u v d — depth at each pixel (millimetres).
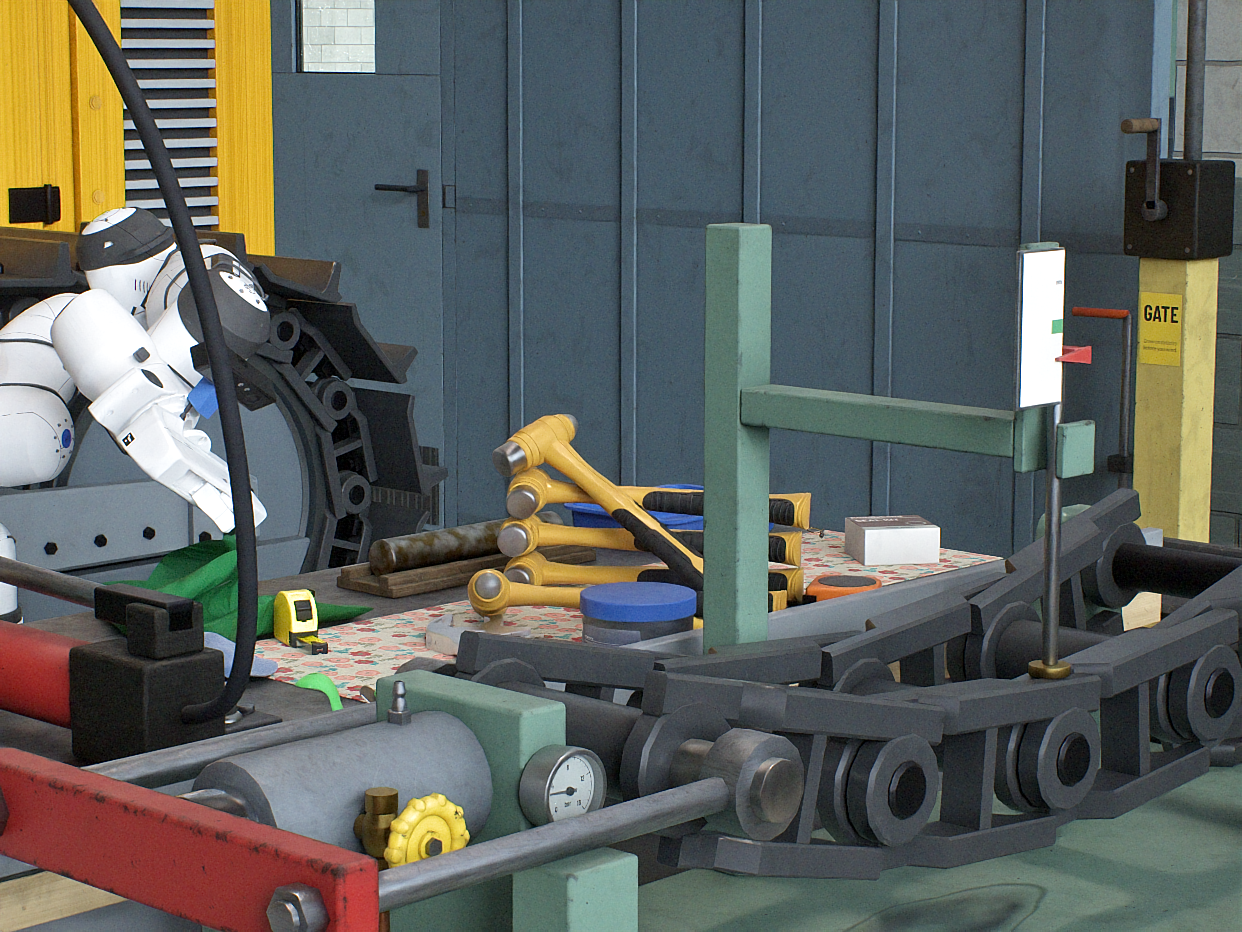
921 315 6569
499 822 1750
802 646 2162
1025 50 6271
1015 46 6300
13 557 3015
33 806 1680
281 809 1630
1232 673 2238
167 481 2631
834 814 1925
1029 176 6301
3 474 2946
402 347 5583
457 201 7629
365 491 5687
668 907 2228
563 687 2285
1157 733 2231
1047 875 2316
